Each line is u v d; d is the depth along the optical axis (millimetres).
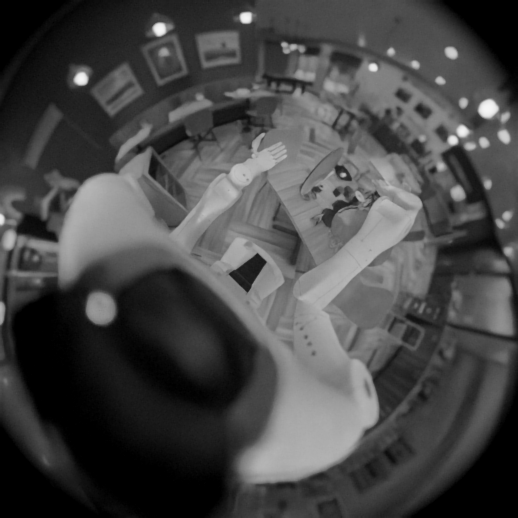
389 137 1505
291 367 56
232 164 1521
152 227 72
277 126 1761
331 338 141
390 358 857
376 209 176
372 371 858
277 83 1966
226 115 1560
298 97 2423
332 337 143
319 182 554
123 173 560
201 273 130
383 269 1232
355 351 1013
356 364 73
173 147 1692
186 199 1361
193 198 1422
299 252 1292
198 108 898
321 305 263
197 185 1460
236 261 902
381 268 1236
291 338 1117
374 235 171
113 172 1340
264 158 357
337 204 440
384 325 1051
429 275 1128
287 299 1204
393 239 139
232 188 328
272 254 1290
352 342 1052
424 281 1116
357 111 1186
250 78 985
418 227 1392
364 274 1231
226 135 1689
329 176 626
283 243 1310
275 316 1172
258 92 1021
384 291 519
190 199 1420
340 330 1106
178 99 943
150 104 755
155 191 739
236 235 1327
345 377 63
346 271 216
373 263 349
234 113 1574
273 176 614
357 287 757
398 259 1253
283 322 1157
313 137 1713
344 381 59
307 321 194
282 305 1193
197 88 899
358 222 343
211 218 343
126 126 768
